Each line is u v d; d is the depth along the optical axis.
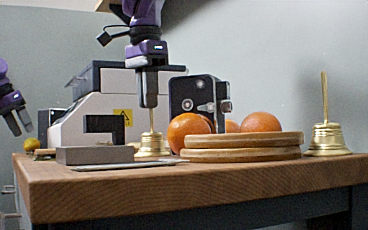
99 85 0.940
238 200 0.409
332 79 0.651
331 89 0.653
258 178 0.423
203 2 1.071
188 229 0.407
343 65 0.628
